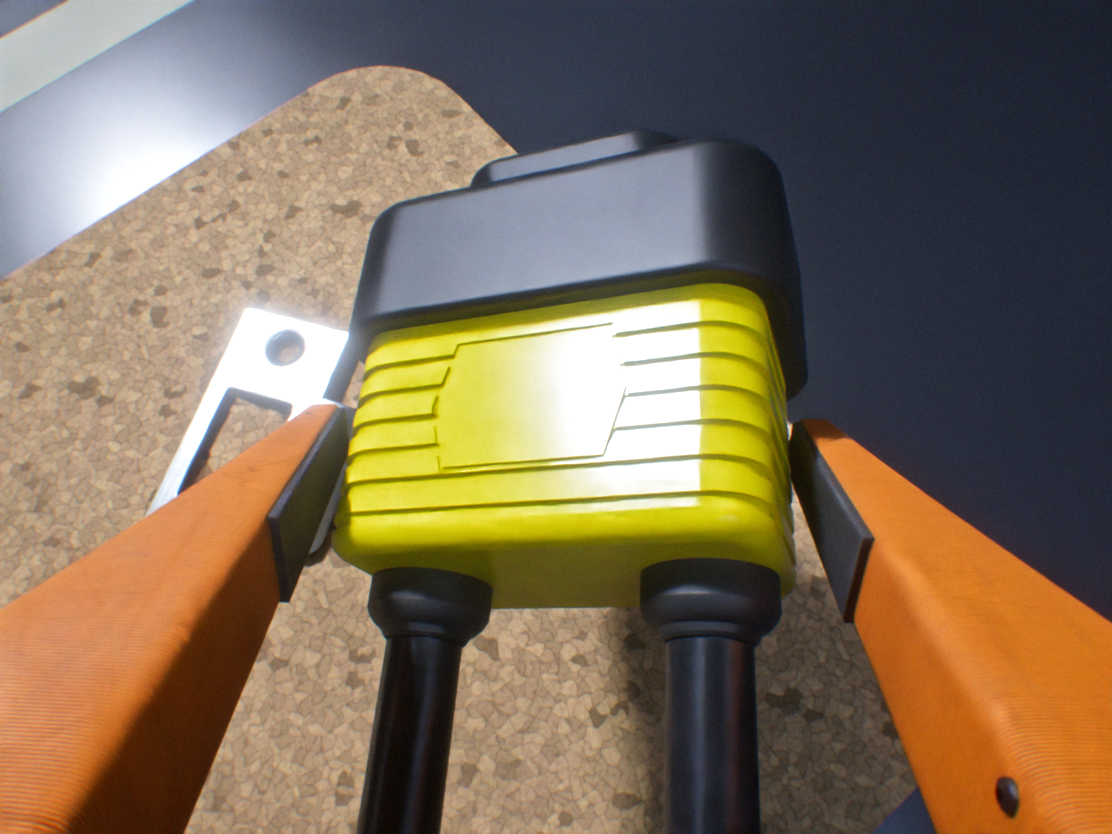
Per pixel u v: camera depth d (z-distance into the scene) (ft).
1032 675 0.217
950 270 0.688
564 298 0.341
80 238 0.704
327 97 0.756
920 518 0.292
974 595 0.250
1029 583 0.256
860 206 0.713
